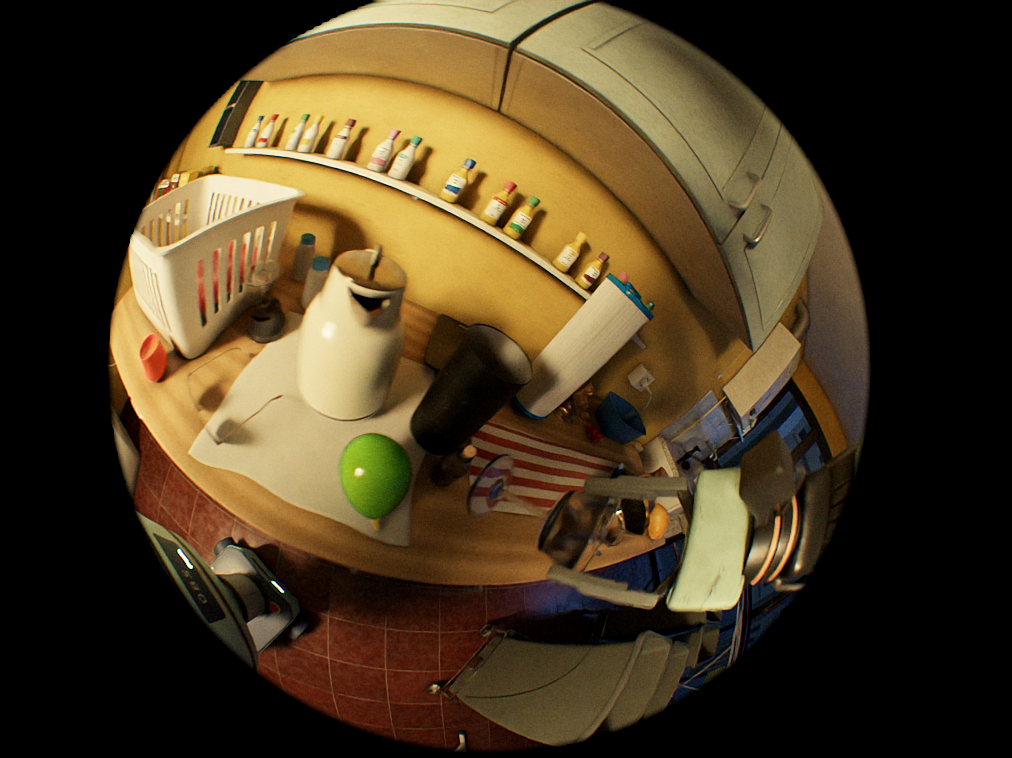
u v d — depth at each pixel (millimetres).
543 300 641
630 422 806
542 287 615
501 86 190
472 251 549
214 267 229
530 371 311
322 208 427
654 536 469
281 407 260
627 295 358
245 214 155
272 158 270
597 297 408
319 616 401
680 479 115
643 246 515
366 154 356
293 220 427
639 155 196
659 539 500
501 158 395
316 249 500
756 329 308
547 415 569
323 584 534
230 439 175
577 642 729
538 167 407
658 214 333
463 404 287
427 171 409
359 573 671
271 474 196
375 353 255
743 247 203
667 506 913
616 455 684
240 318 276
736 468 80
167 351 118
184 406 128
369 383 275
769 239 169
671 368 817
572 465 532
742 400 774
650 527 486
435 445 346
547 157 389
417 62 140
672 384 882
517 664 374
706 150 122
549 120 253
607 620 755
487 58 113
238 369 234
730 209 170
